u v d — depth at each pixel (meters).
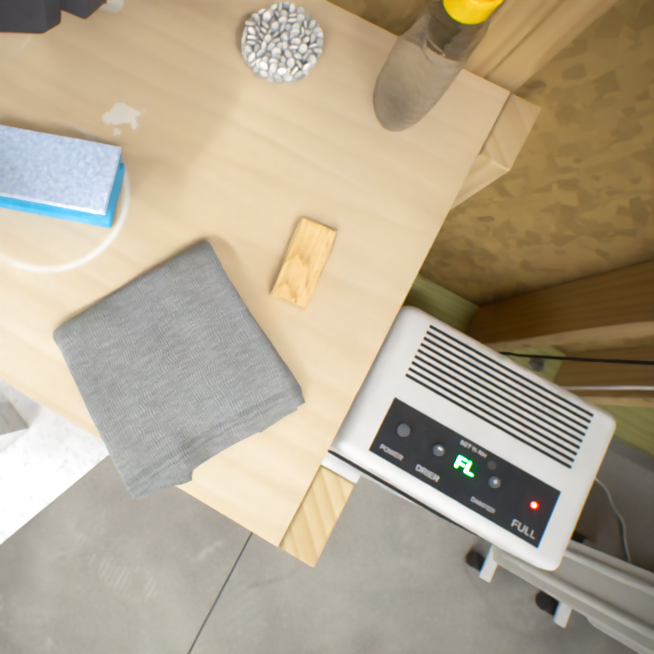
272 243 0.459
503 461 0.708
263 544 1.258
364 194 0.468
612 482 1.297
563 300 0.931
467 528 0.763
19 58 0.489
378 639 1.224
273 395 0.421
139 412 0.416
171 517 1.267
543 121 0.660
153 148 0.474
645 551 1.270
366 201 0.467
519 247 0.932
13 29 0.242
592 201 0.741
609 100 0.592
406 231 0.463
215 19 0.499
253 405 0.419
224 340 0.428
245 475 0.423
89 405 0.411
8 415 1.218
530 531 0.692
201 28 0.497
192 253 0.437
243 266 0.454
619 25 0.518
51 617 1.222
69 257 0.454
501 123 0.483
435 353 0.734
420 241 0.461
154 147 0.474
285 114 0.482
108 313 0.429
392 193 0.469
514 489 0.702
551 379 1.203
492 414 0.720
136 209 0.463
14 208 0.453
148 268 0.453
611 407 1.194
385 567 1.253
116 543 1.254
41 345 0.439
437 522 1.273
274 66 0.462
